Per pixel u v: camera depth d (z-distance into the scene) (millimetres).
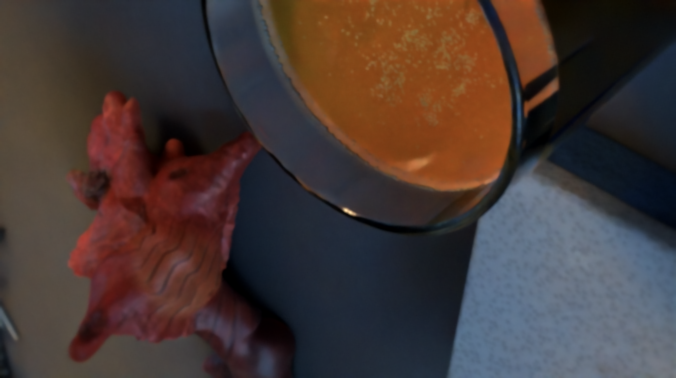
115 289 471
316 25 312
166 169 478
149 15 480
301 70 321
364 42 306
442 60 296
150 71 492
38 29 518
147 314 475
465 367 424
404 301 469
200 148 495
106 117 487
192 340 549
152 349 568
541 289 393
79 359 467
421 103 305
